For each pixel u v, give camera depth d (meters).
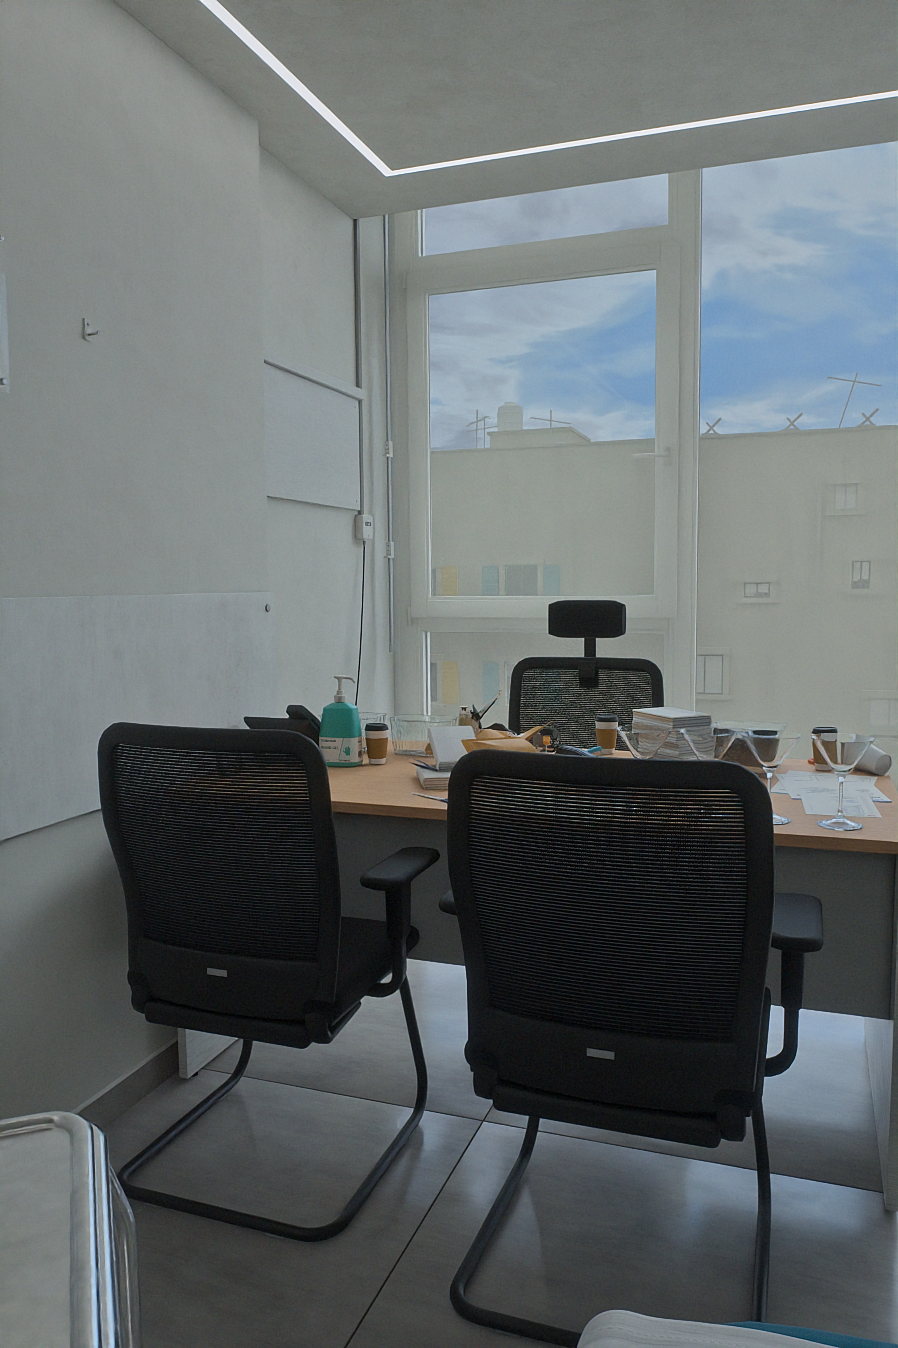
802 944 1.560
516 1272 1.757
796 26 2.315
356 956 2.036
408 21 2.286
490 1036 1.646
